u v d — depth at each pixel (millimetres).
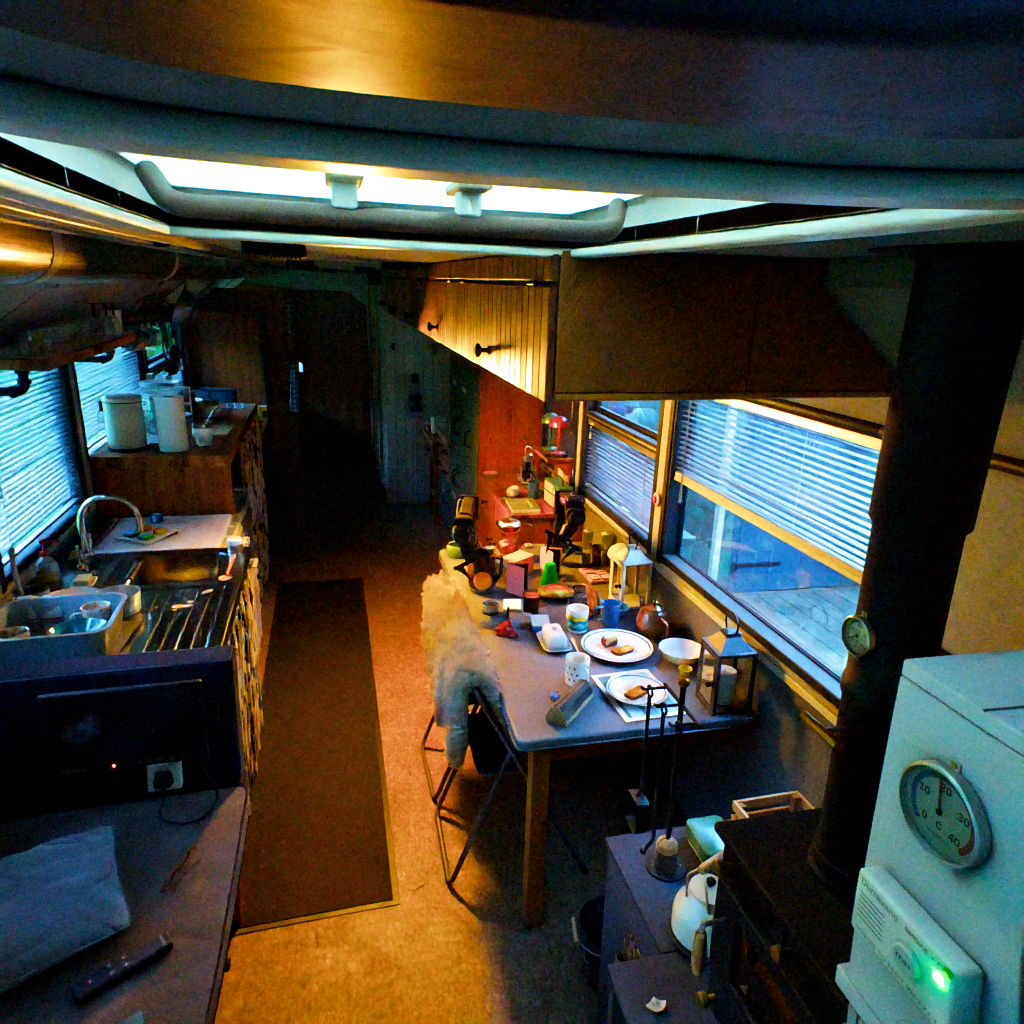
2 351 2405
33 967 1633
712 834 1973
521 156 334
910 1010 751
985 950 661
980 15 81
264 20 79
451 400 5498
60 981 1677
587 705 2401
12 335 2620
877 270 1285
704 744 2767
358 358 8679
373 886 2635
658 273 1334
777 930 1297
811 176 370
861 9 77
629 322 1347
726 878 1443
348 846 2812
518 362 1530
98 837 1912
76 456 3364
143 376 4611
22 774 2106
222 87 266
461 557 3623
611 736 2271
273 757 3309
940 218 521
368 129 322
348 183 835
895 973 721
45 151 653
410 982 2300
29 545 2915
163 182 815
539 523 3915
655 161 350
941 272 1020
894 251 1066
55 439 3172
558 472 4217
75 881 1751
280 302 6482
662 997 1591
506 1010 2226
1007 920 637
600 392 1378
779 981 1271
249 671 3027
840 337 1460
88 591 2751
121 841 2033
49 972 1697
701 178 357
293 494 6994
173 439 3638
